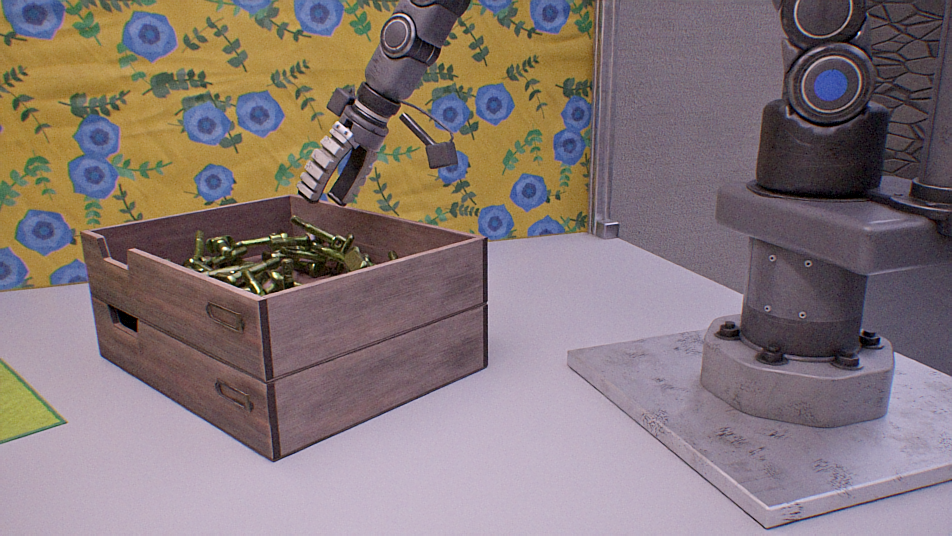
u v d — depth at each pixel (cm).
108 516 57.9
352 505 59.0
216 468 64.1
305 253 87.2
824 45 61.2
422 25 76.4
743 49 191.9
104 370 83.0
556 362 84.0
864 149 62.8
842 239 58.4
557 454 65.8
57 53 103.1
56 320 97.6
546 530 55.8
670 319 96.2
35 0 100.7
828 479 58.5
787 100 67.0
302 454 66.1
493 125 126.8
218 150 113.3
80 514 58.1
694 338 85.4
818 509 56.8
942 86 57.6
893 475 58.9
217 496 60.2
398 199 124.7
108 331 83.3
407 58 77.7
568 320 96.1
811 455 61.8
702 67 189.3
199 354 69.6
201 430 70.3
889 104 525.9
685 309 99.5
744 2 188.4
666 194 195.6
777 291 67.6
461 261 76.6
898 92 518.3
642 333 91.8
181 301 69.7
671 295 104.8
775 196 65.3
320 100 116.4
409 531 55.8
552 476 62.6
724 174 200.0
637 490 60.6
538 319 96.5
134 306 77.1
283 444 65.2
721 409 69.4
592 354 81.4
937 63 58.2
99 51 104.7
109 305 82.0
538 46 125.7
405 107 121.0
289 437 65.5
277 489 61.1
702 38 187.1
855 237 57.2
